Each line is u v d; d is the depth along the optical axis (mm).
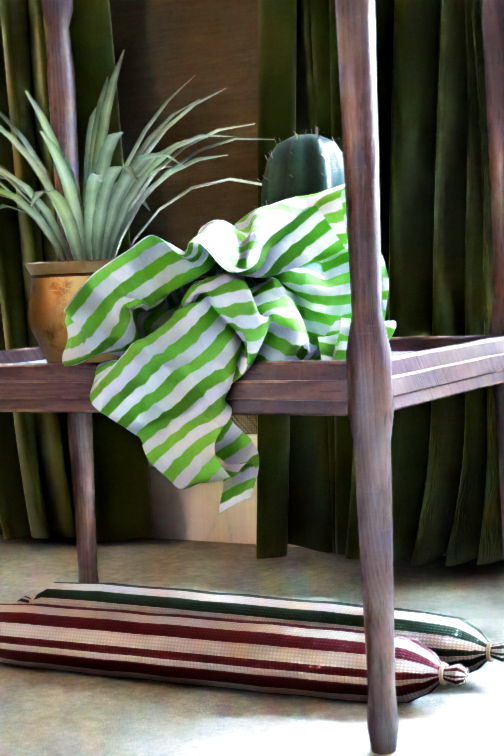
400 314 1777
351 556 1855
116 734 1260
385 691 1173
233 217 2087
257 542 1875
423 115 1782
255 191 2066
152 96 2136
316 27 1841
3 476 2110
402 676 1271
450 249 1757
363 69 1132
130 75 2151
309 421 1931
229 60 2068
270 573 1893
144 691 1386
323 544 1929
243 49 2055
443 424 1771
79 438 1693
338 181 1308
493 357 1381
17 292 2104
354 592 1762
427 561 1804
